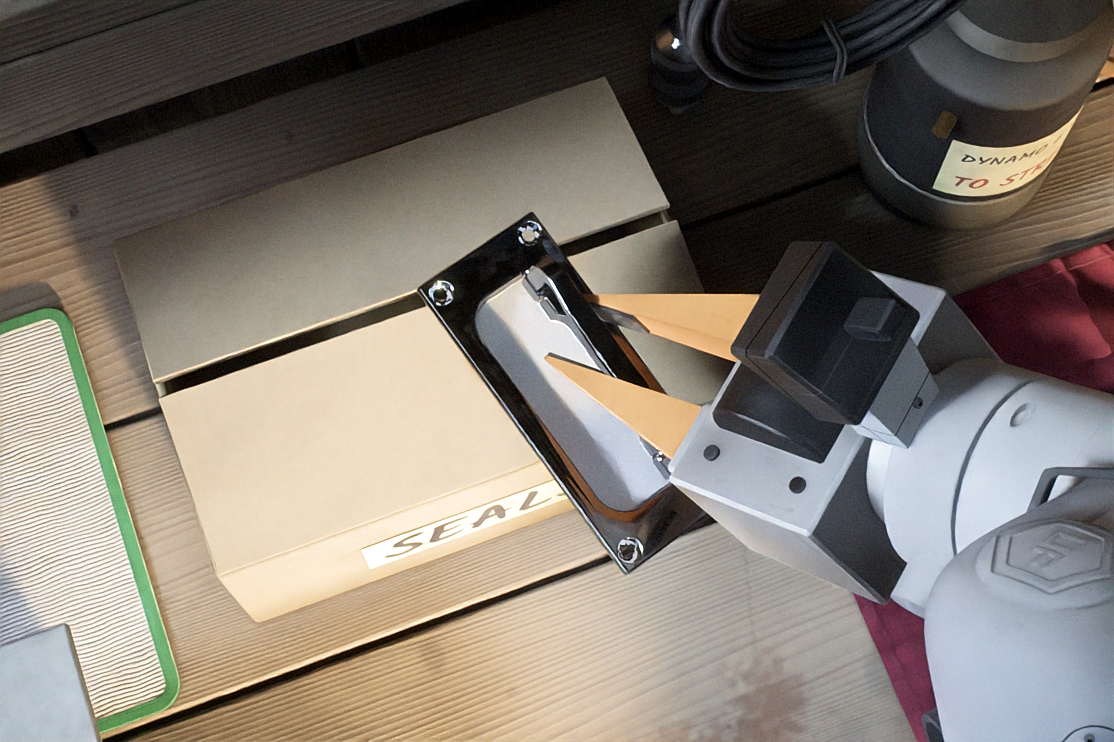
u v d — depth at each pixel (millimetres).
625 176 867
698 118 1010
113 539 926
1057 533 484
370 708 899
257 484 823
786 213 989
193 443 824
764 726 893
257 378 830
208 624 914
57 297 977
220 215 875
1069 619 459
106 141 1044
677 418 678
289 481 824
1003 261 978
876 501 608
